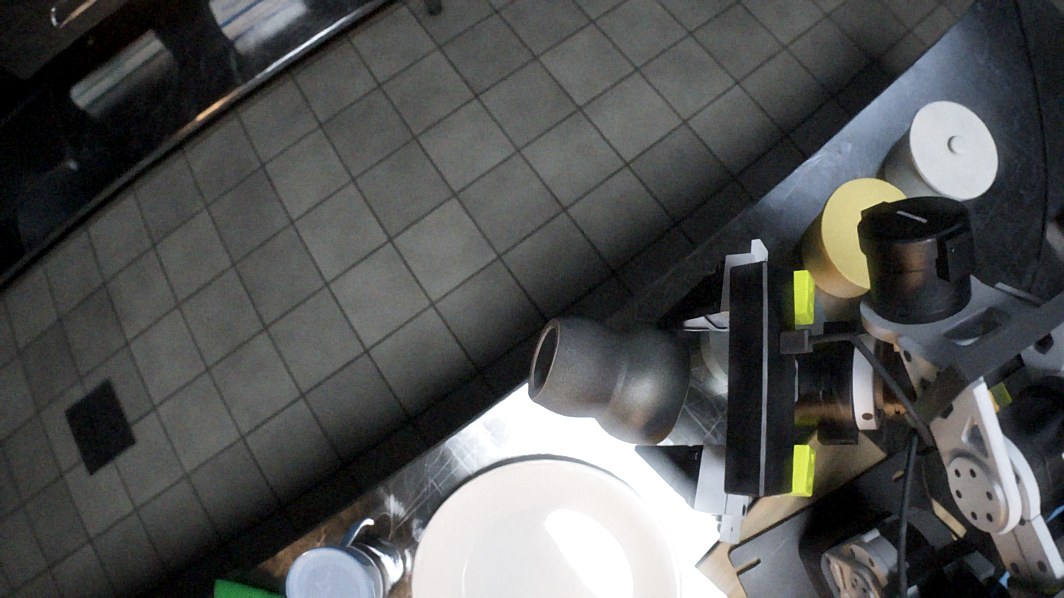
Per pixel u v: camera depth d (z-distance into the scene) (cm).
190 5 160.7
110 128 145.8
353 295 149.0
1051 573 19.2
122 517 124.7
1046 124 71.6
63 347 141.7
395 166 162.2
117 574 118.5
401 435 136.1
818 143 163.4
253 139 165.9
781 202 68.1
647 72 172.1
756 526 54.0
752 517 54.4
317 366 142.1
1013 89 73.6
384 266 151.9
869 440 56.8
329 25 156.1
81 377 138.7
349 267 151.8
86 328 144.1
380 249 153.6
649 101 168.6
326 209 157.7
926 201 31.8
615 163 161.9
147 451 132.1
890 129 71.4
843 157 70.1
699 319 42.7
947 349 26.2
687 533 55.0
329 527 55.1
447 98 169.7
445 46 176.2
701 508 33.6
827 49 174.9
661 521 53.4
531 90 170.3
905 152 63.6
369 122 167.3
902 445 57.3
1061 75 74.6
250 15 152.8
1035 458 21.3
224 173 161.9
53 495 125.2
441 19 179.9
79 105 146.2
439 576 52.1
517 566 53.1
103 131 145.5
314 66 174.6
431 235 154.9
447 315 147.2
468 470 57.7
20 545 118.3
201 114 146.7
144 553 121.5
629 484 57.0
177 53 154.3
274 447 134.1
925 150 61.3
